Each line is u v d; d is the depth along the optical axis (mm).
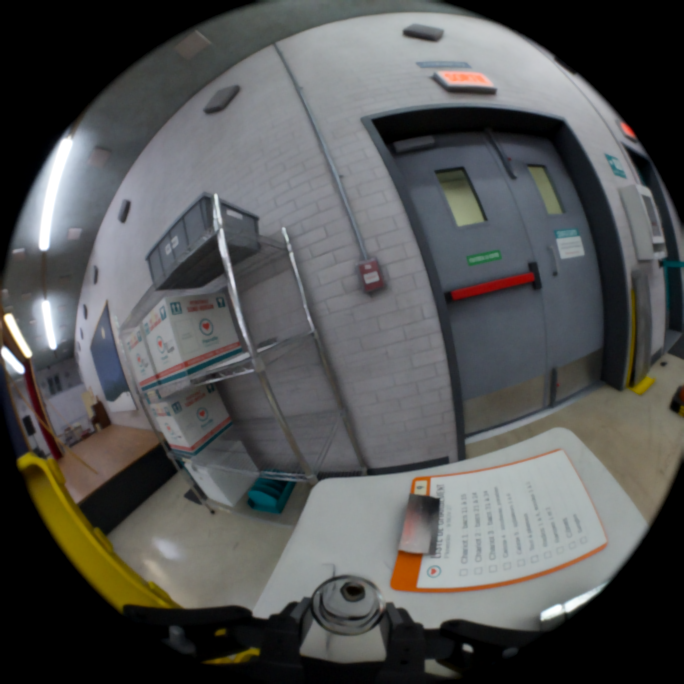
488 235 935
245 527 902
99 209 1190
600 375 866
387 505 303
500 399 1134
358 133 731
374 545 225
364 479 390
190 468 938
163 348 693
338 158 793
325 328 1018
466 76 391
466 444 1178
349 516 298
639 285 413
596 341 841
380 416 1069
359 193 827
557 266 809
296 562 210
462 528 200
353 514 301
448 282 1060
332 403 1110
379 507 303
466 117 620
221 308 944
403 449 1092
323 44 449
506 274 963
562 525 105
